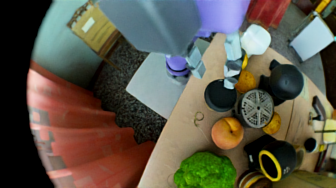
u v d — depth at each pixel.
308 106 0.303
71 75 0.589
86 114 0.508
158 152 0.250
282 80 0.193
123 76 1.078
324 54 1.298
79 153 0.218
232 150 0.260
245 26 1.378
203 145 0.261
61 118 0.230
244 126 0.252
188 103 0.289
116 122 0.935
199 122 0.277
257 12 1.149
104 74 1.073
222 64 0.325
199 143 0.262
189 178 0.140
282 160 0.132
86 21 0.349
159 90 0.478
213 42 0.347
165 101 0.466
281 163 0.130
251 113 0.218
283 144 0.160
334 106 0.855
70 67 0.540
